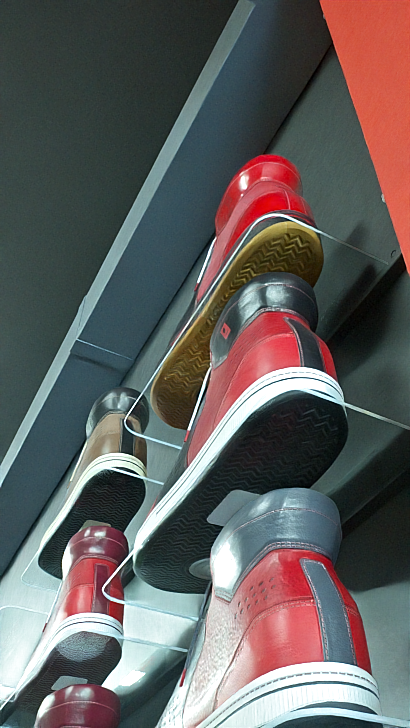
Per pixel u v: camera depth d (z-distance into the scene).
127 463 0.865
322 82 1.016
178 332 0.720
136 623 0.942
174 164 1.170
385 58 0.530
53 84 1.581
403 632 0.474
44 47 1.524
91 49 1.526
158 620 0.876
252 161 0.723
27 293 1.997
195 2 1.457
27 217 1.824
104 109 1.621
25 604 1.651
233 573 0.435
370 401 0.612
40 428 1.637
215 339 0.611
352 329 0.684
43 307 2.032
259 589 0.401
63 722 0.664
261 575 0.410
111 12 1.472
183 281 1.339
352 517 0.555
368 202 0.748
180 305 1.306
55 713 0.671
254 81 1.072
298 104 1.083
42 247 1.888
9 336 2.111
